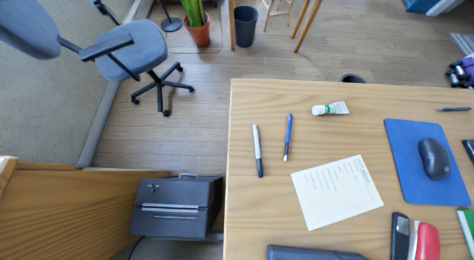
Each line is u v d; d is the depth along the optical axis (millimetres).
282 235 266
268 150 323
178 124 1135
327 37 1510
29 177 304
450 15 1737
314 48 1446
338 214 278
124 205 589
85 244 425
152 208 524
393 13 1702
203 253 677
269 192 293
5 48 603
